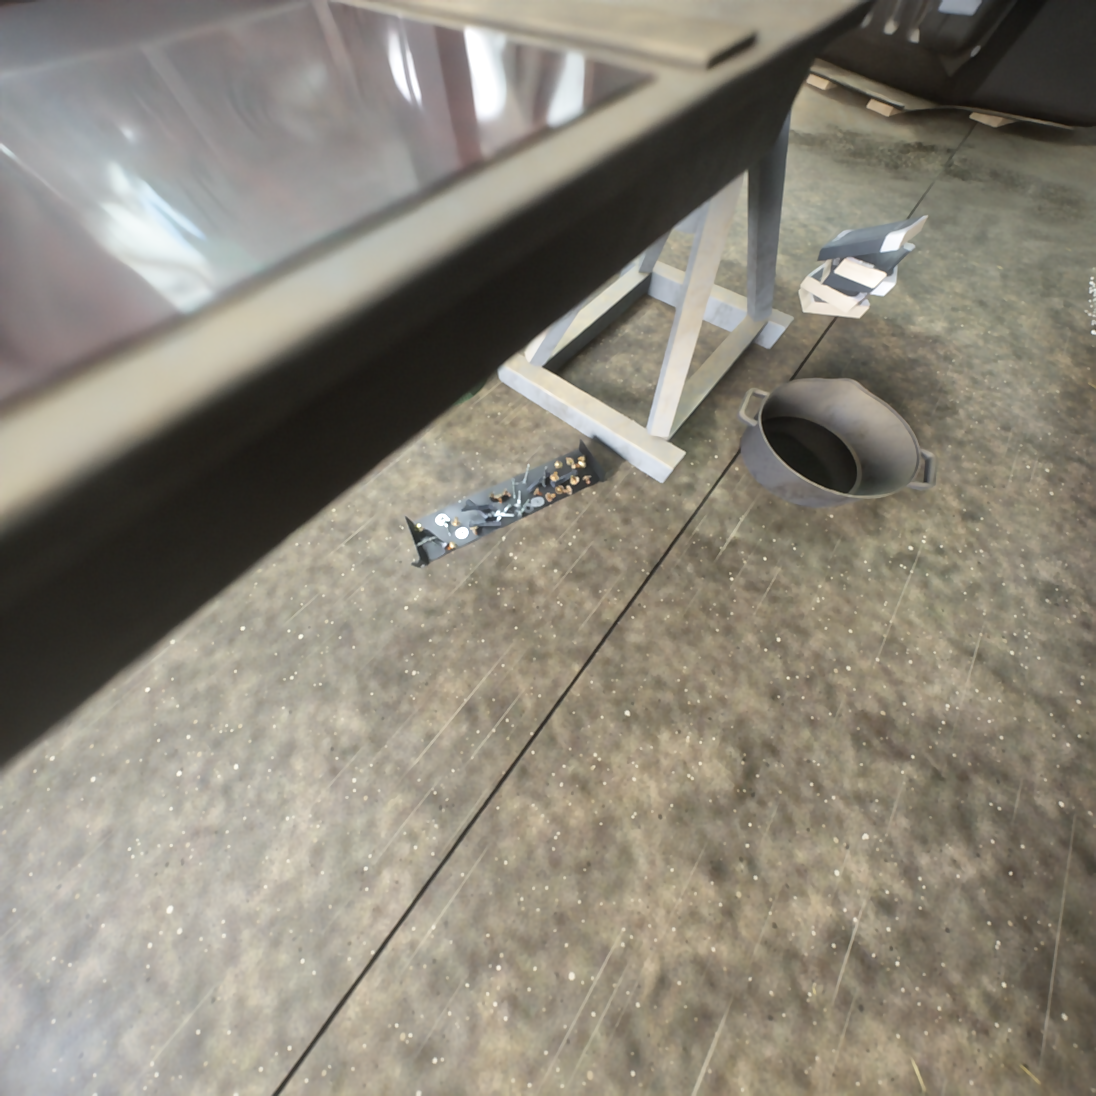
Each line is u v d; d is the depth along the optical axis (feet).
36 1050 1.133
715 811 1.372
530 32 0.416
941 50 3.669
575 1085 1.082
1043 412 2.228
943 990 1.155
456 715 1.535
